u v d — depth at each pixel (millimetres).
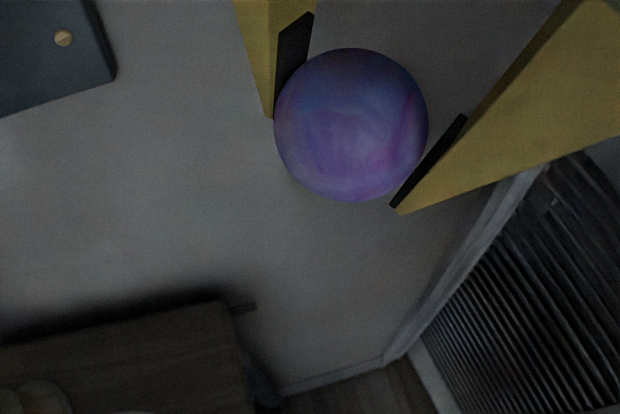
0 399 226
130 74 167
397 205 95
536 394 533
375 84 71
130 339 321
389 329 748
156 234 274
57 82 143
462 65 231
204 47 170
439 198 78
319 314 532
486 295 616
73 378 295
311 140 73
